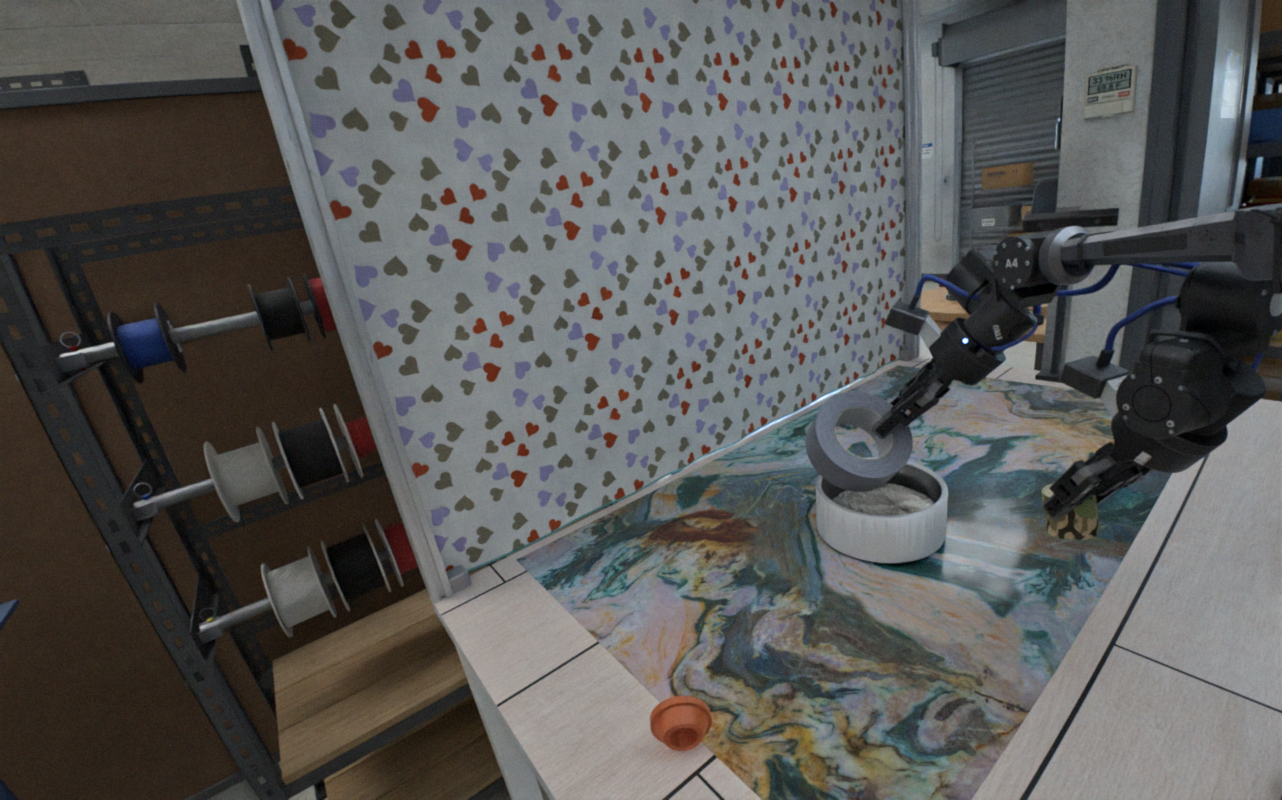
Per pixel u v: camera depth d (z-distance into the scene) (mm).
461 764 1309
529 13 733
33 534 1063
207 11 3146
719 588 719
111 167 1032
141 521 927
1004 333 583
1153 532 668
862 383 1362
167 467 1118
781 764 476
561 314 856
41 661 1103
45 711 1119
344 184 648
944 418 1094
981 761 444
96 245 984
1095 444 897
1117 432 477
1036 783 418
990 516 765
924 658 557
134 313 1100
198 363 1183
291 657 1309
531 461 868
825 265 1225
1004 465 887
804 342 1224
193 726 1303
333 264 631
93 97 989
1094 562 639
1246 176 2963
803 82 1070
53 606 1102
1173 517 687
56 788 1151
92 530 1122
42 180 975
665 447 1037
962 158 6075
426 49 666
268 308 943
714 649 620
